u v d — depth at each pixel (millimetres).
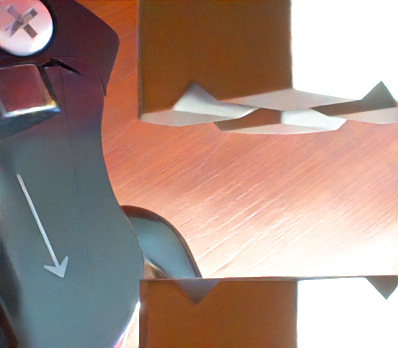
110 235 109
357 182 178
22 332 100
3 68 102
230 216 166
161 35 73
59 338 102
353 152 179
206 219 164
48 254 104
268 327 65
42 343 101
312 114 80
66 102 111
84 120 111
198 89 71
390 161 182
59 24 114
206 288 72
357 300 67
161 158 163
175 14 72
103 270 107
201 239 163
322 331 64
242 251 165
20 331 100
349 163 178
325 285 65
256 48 66
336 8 67
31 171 106
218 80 69
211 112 74
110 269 107
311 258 170
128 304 107
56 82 111
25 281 102
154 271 121
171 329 71
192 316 69
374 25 70
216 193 166
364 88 69
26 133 107
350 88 68
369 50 69
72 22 115
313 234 171
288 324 63
